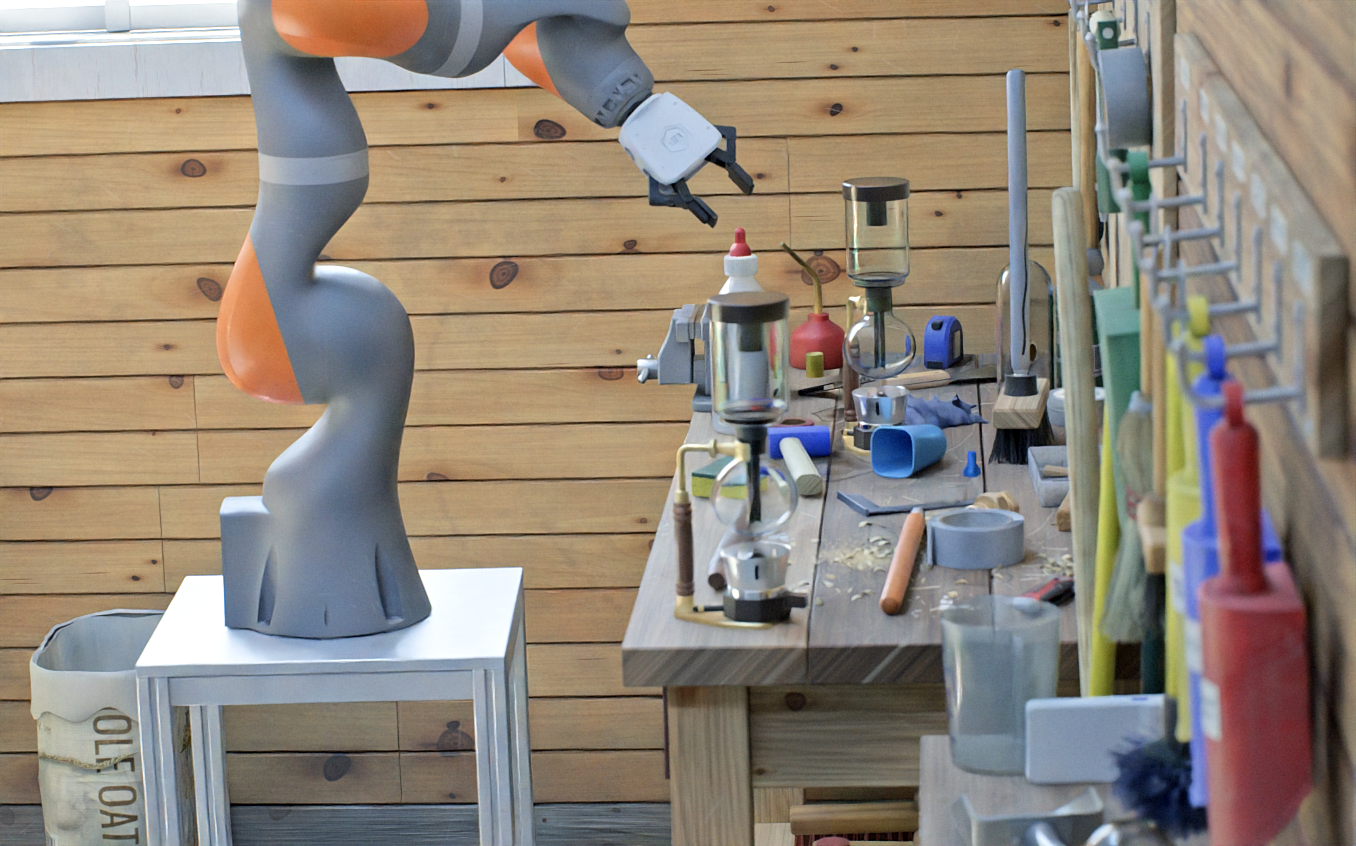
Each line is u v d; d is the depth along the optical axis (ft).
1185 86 10.914
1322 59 7.787
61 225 18.011
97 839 17.358
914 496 14.711
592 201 17.796
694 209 15.041
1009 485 14.844
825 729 12.889
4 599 18.426
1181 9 12.043
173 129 17.873
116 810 17.286
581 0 14.951
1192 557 8.078
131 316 18.079
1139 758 9.405
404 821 18.506
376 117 17.788
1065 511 14.011
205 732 15.776
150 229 17.982
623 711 18.305
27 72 17.807
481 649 14.434
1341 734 7.603
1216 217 9.618
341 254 17.937
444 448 18.098
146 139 17.893
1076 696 12.799
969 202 17.662
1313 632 8.084
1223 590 7.609
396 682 14.363
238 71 17.731
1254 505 7.565
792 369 17.396
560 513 18.123
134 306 18.068
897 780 12.908
